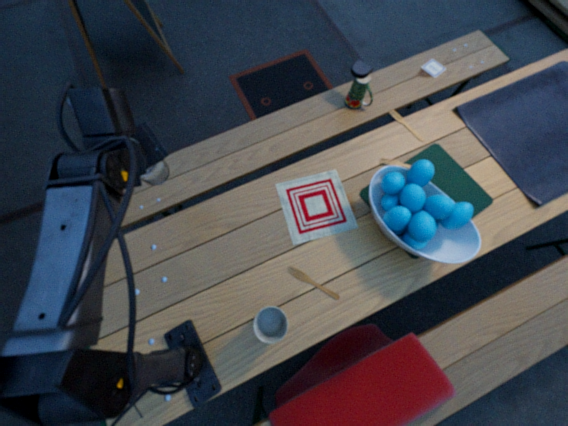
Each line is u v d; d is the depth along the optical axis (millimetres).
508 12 2117
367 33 2039
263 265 699
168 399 600
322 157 804
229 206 752
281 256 707
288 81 1883
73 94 317
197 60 1947
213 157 1147
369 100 1247
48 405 250
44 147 1706
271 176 783
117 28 2052
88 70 1915
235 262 701
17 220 1546
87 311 252
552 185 768
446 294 1416
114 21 2077
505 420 1234
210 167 1131
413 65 1318
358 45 1999
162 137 1732
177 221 738
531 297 961
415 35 2033
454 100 875
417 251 665
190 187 1100
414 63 1322
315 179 779
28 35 2026
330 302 669
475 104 855
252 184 775
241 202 756
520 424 1229
